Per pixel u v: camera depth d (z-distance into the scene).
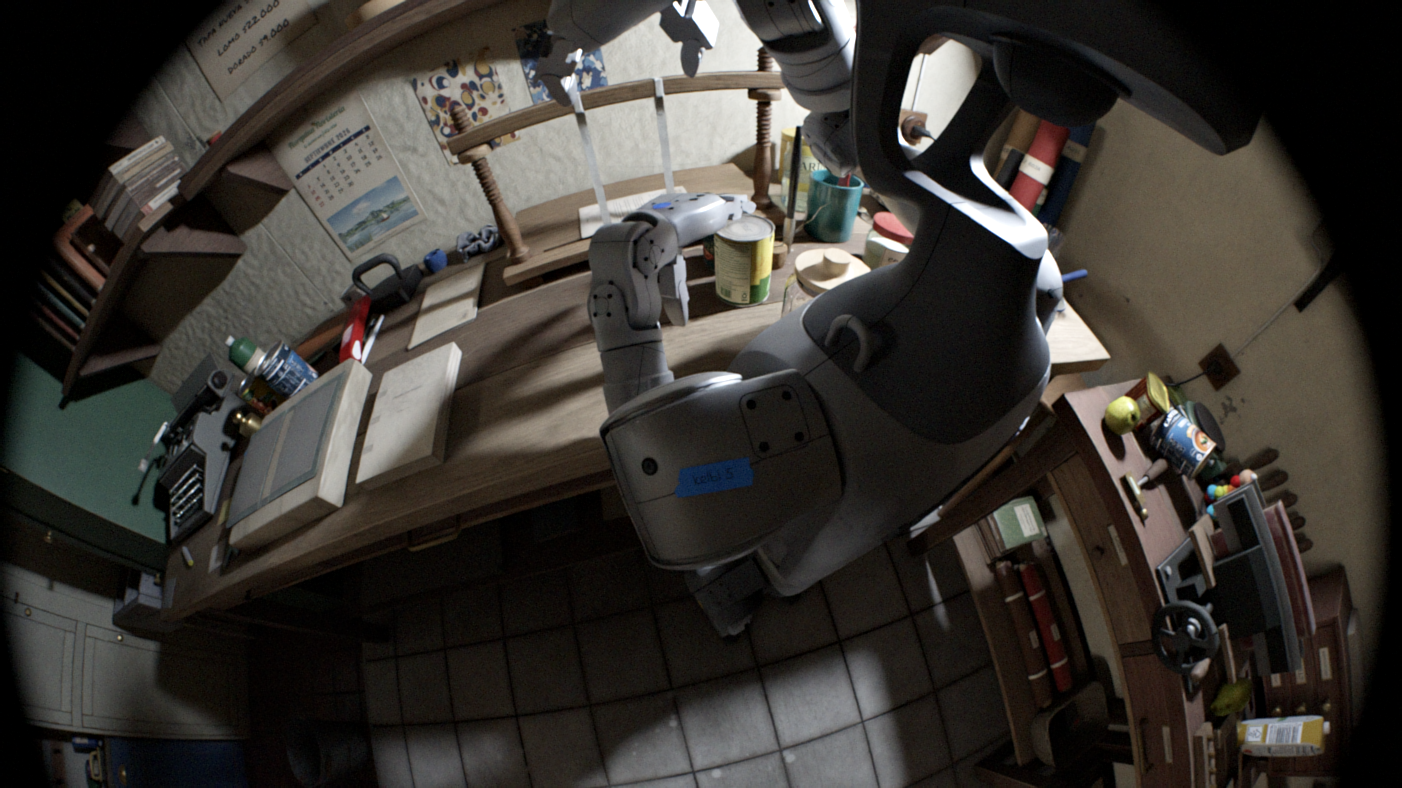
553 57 0.125
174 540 0.408
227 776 0.819
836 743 1.021
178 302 0.309
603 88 0.278
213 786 0.703
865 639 1.132
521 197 0.592
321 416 0.404
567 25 0.097
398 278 0.541
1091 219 0.502
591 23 0.097
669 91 0.297
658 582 1.255
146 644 0.580
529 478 0.398
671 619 1.208
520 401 0.424
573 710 1.117
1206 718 0.220
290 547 0.383
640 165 0.599
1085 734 0.714
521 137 0.471
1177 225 0.274
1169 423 0.341
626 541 1.095
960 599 1.142
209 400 0.410
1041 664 0.820
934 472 0.137
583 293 0.493
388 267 0.604
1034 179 0.456
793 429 0.137
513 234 0.436
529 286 0.512
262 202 0.303
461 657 1.197
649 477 0.144
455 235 0.613
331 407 0.408
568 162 0.552
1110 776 0.696
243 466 0.402
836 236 0.495
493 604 1.263
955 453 0.133
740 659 1.146
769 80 0.293
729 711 1.089
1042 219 0.571
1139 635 0.379
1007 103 0.068
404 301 0.556
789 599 1.160
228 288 0.391
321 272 0.521
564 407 0.413
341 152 0.328
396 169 0.420
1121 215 0.409
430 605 1.276
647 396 0.140
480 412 0.424
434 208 0.535
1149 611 0.336
